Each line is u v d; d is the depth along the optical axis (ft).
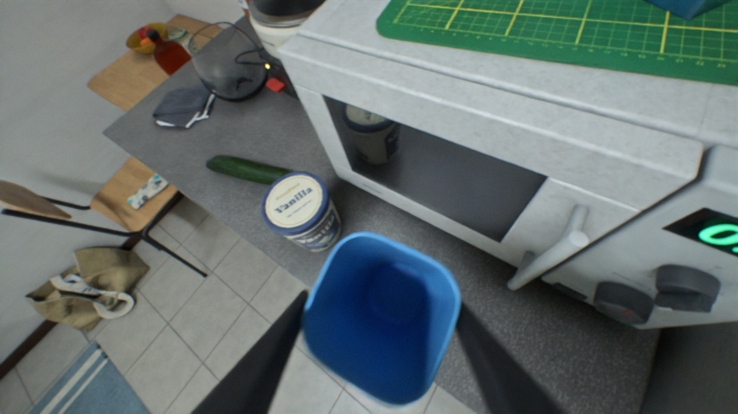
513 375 0.292
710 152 0.530
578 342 1.108
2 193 2.821
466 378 1.116
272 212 1.230
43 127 3.810
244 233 1.621
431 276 0.547
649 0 0.701
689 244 0.624
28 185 3.931
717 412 0.858
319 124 1.207
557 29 0.720
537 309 1.185
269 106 2.120
